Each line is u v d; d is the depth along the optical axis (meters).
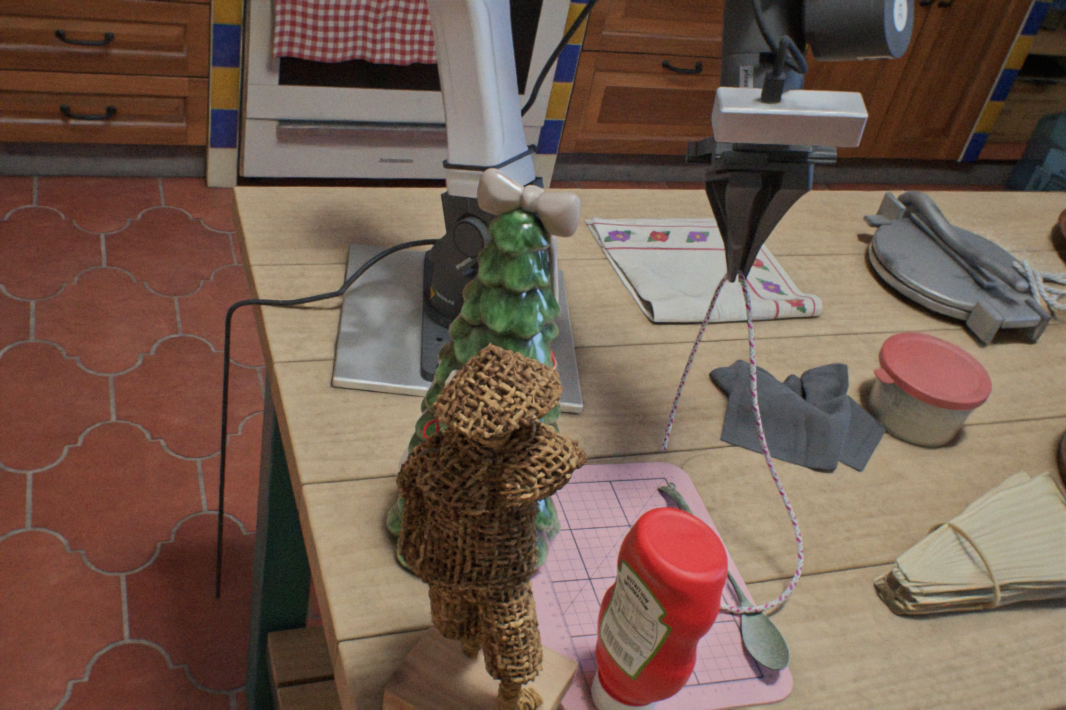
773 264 1.263
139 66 2.523
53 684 1.616
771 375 1.070
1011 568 0.889
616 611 0.702
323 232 1.148
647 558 0.654
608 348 1.081
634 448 0.970
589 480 0.921
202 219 2.649
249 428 2.116
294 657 1.461
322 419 0.923
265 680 1.559
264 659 1.530
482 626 0.637
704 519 0.910
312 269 1.092
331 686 1.436
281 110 2.646
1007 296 1.250
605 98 2.966
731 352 1.116
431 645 0.735
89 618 1.716
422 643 0.735
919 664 0.835
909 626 0.864
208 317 2.357
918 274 1.251
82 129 2.572
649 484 0.931
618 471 0.937
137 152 2.702
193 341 2.286
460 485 0.561
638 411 1.012
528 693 0.711
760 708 0.775
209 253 2.543
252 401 2.176
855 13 0.701
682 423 1.011
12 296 2.294
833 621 0.853
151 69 2.536
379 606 0.782
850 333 1.190
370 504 0.857
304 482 0.864
